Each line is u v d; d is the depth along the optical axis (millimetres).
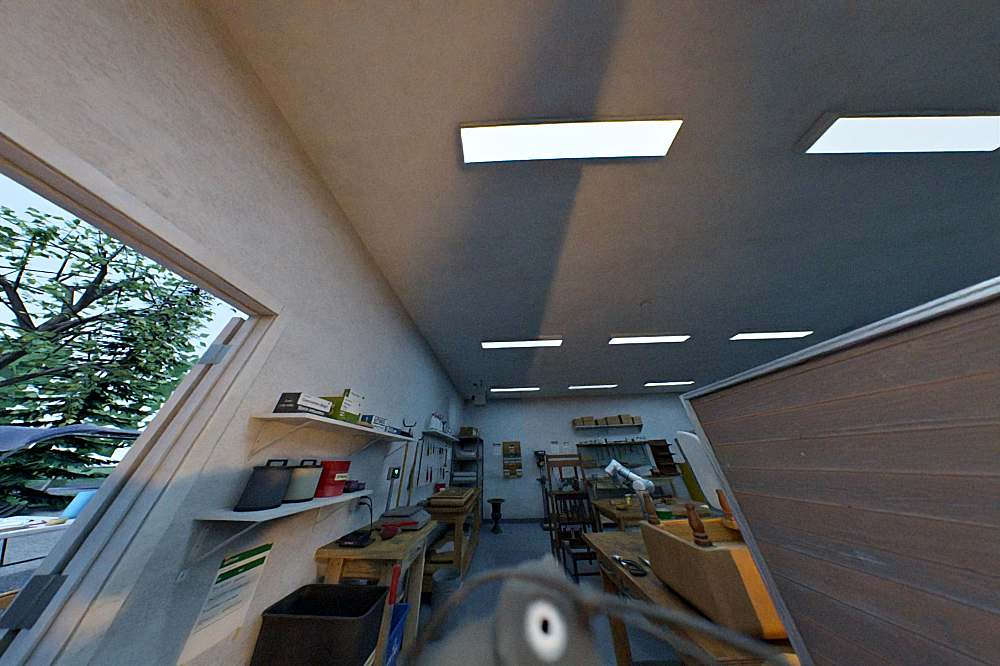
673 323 2927
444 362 3944
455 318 2735
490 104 1066
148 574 605
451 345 3369
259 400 940
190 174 729
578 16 839
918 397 344
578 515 2730
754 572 633
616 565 1043
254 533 888
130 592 571
